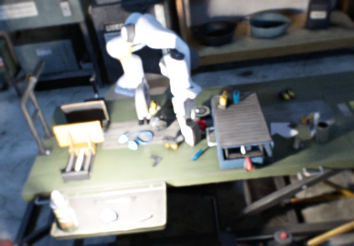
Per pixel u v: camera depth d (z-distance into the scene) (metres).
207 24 3.580
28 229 2.318
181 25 3.176
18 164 2.838
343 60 3.376
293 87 2.193
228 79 3.375
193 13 3.712
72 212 1.612
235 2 3.658
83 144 1.948
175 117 2.113
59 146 2.045
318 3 3.288
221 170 1.756
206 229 2.183
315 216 2.160
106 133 2.080
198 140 1.901
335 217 2.139
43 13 3.088
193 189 2.286
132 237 2.205
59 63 3.467
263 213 2.219
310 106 2.038
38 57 3.428
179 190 2.277
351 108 1.984
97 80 3.477
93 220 1.687
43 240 2.270
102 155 1.944
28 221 2.330
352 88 2.115
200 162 1.814
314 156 1.752
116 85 2.665
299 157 1.759
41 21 3.127
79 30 3.654
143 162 1.864
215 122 1.830
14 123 3.264
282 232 1.913
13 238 2.311
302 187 1.933
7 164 2.854
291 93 2.113
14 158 2.899
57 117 2.261
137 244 2.089
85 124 1.890
